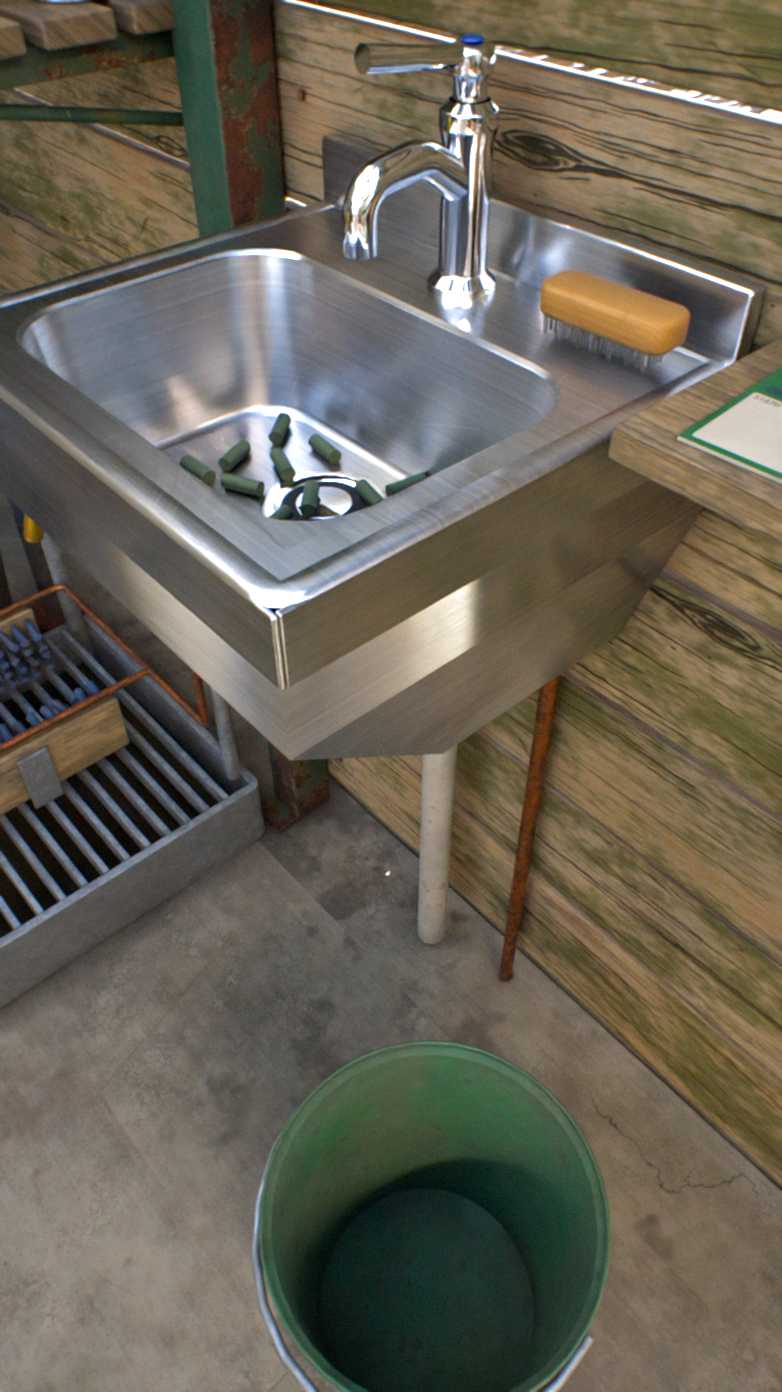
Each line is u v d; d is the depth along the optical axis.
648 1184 1.069
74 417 0.558
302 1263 0.912
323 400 0.775
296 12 0.756
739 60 0.524
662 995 1.016
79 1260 1.019
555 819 1.016
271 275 0.745
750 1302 0.989
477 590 0.537
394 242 0.744
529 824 1.015
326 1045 1.183
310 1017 1.209
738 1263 1.014
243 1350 0.962
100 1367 0.952
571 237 0.639
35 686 1.468
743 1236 1.032
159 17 0.764
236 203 0.836
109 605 1.774
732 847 0.825
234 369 0.780
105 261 1.209
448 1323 0.975
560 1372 0.730
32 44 0.739
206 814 1.295
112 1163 1.087
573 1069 1.161
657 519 0.636
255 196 0.845
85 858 1.343
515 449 0.532
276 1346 0.755
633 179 0.605
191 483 0.509
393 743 0.608
